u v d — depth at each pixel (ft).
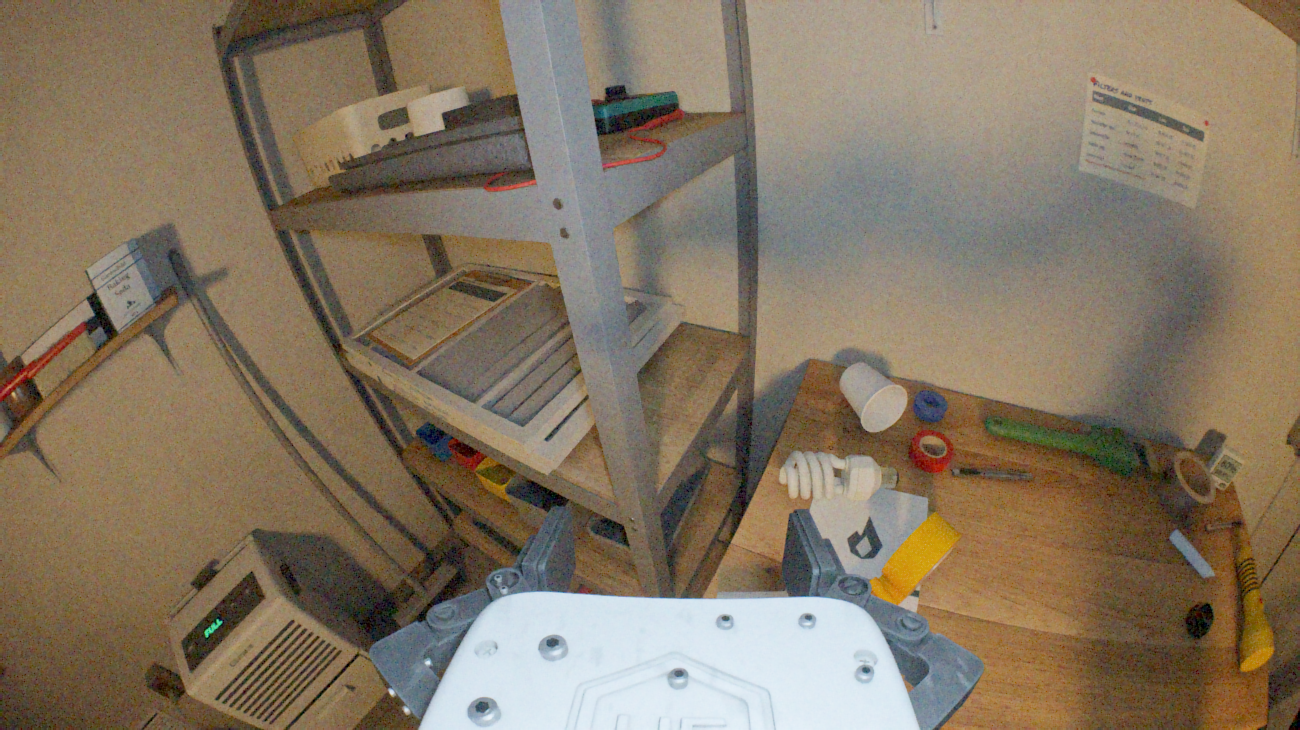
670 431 1.955
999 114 1.186
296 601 2.361
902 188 1.602
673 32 1.737
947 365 1.889
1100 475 1.224
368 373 2.680
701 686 0.224
